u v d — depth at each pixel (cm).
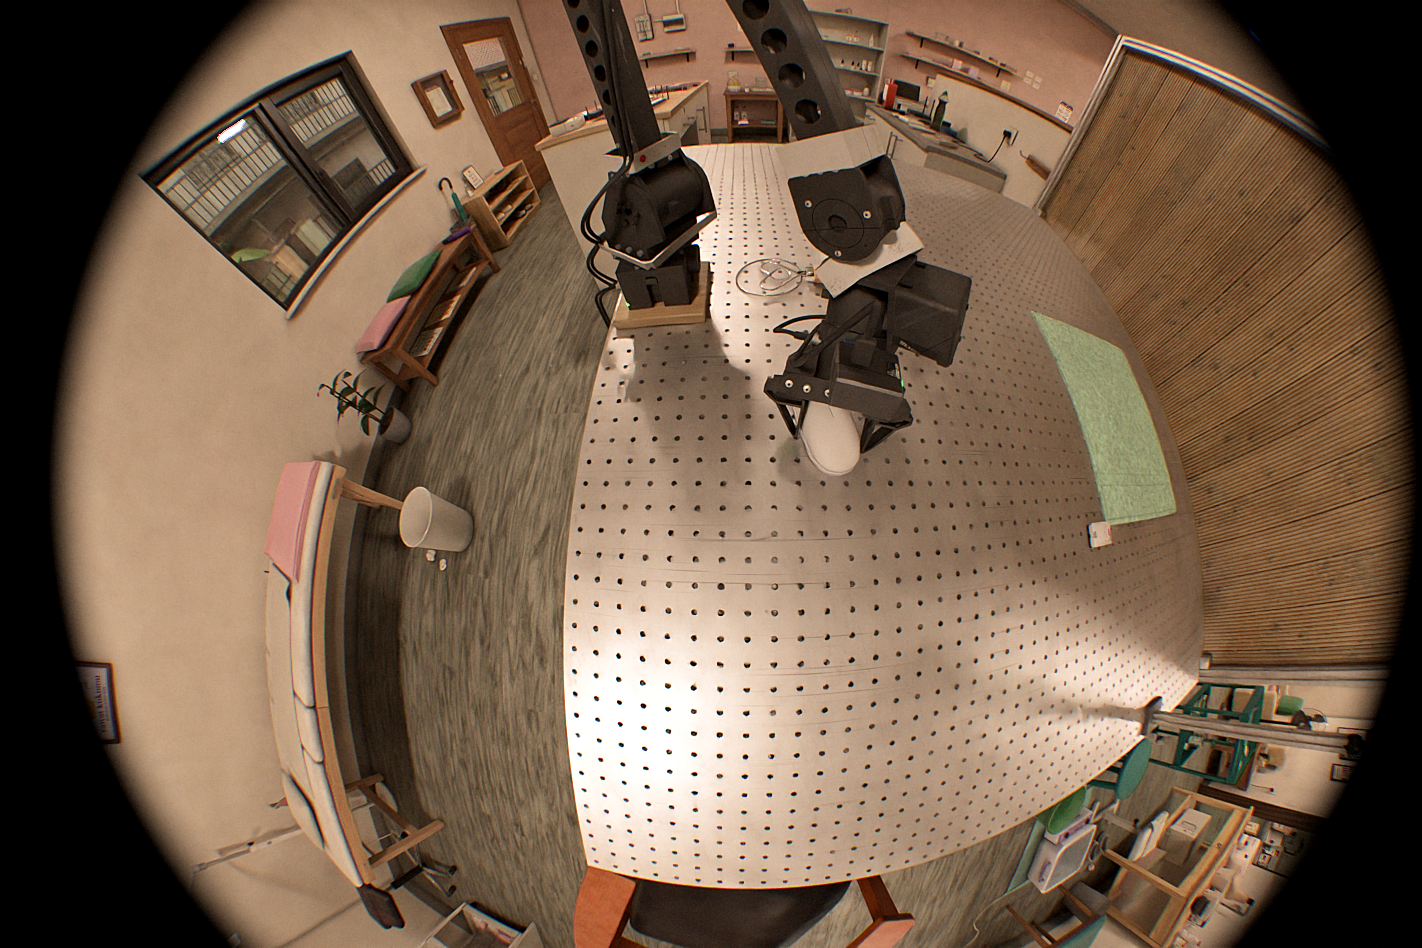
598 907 23.8
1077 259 52.5
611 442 36.5
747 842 21.5
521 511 117.9
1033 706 23.5
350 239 67.8
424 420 136.9
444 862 53.5
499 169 151.8
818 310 40.8
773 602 30.2
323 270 57.9
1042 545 29.7
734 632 29.4
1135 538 28.1
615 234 29.4
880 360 18.8
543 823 75.0
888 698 26.4
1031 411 35.4
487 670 97.7
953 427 34.9
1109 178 25.8
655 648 29.1
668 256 31.9
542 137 189.6
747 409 36.3
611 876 27.2
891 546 31.2
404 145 66.7
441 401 139.7
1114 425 33.9
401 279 108.1
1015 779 20.3
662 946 47.9
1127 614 24.5
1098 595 26.5
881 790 22.8
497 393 137.1
